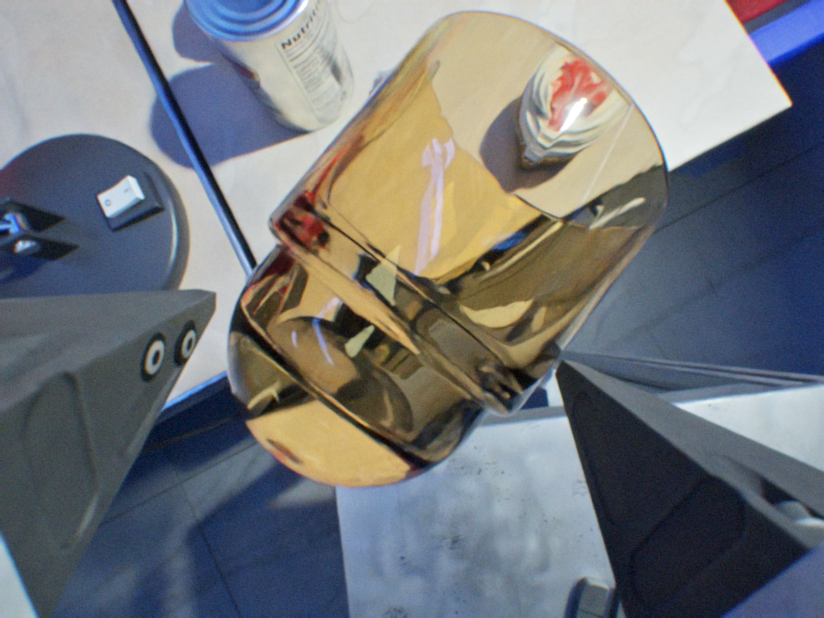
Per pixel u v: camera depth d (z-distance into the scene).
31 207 0.314
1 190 0.355
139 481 1.289
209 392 0.378
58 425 0.052
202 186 0.368
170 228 0.345
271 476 1.263
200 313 0.091
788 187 1.219
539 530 0.296
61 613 1.279
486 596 0.295
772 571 0.053
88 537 0.063
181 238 0.350
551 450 0.299
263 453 1.270
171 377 0.084
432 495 0.302
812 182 1.215
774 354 1.192
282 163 0.364
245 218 0.363
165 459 1.288
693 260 1.223
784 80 1.239
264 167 0.365
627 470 0.081
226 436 1.280
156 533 1.275
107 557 1.280
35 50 0.387
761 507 0.057
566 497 0.296
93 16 0.385
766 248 1.212
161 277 0.343
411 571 0.300
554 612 0.292
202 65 0.375
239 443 1.276
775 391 0.292
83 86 0.381
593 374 0.104
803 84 1.235
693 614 0.062
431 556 0.299
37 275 0.341
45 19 0.388
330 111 0.347
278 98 0.313
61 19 0.387
